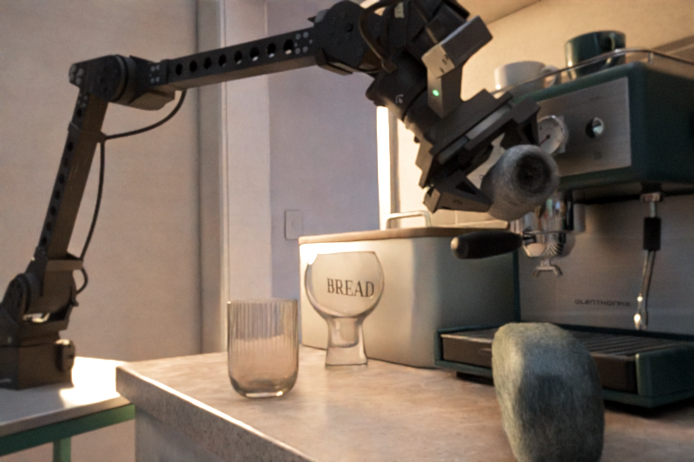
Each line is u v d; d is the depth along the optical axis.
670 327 0.657
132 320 2.180
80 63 0.907
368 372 0.783
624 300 0.700
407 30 0.600
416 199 1.301
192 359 0.930
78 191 0.986
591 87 0.586
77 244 2.094
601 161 0.576
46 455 2.012
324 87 2.683
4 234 1.978
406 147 1.329
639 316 0.570
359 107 2.782
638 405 0.538
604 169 0.575
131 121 2.216
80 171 0.974
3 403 0.895
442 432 0.504
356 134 2.764
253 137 2.181
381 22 0.591
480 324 0.843
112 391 0.955
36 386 1.009
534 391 0.370
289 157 2.567
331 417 0.560
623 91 0.559
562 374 0.371
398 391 0.665
